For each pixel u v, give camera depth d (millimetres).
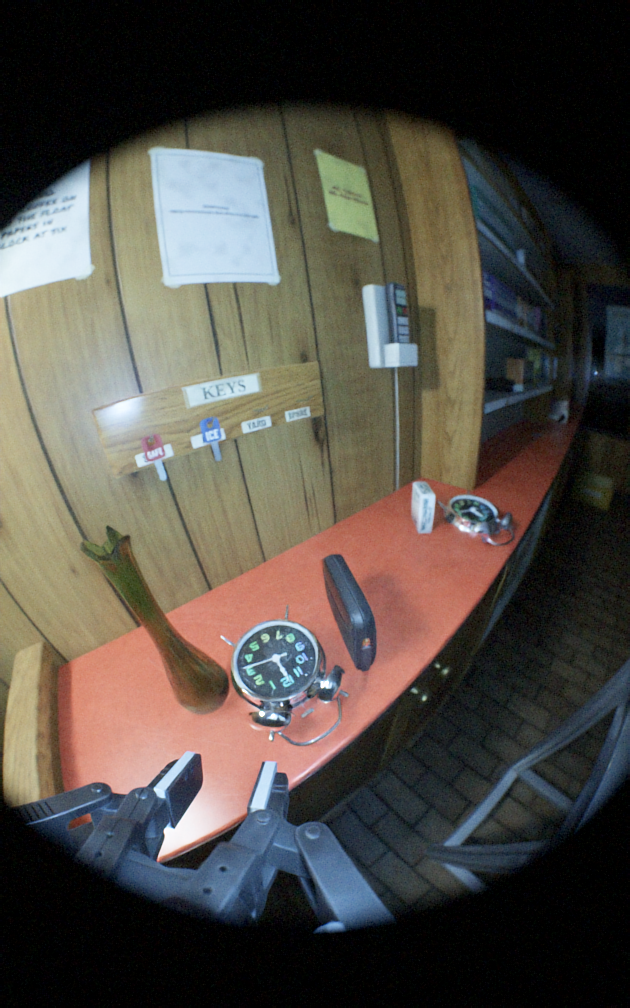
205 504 424
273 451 469
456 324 514
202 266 291
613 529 1600
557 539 1676
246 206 280
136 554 378
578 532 1684
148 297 273
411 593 408
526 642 1085
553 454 839
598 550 1463
